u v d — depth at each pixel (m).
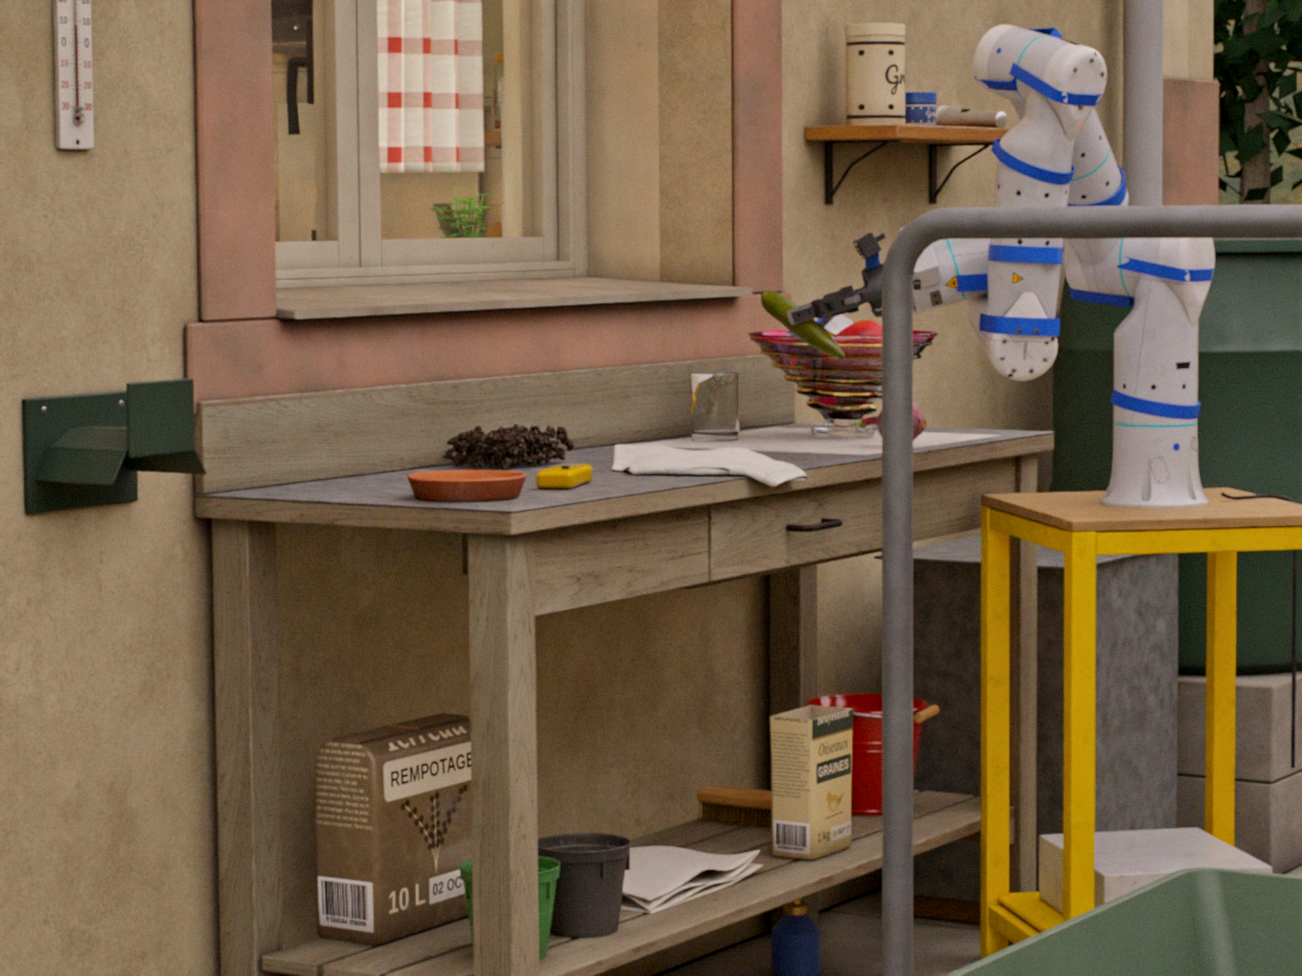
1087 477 5.974
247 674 4.140
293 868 4.352
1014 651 5.155
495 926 3.962
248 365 4.210
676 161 5.315
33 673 3.904
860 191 5.637
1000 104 6.093
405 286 4.897
